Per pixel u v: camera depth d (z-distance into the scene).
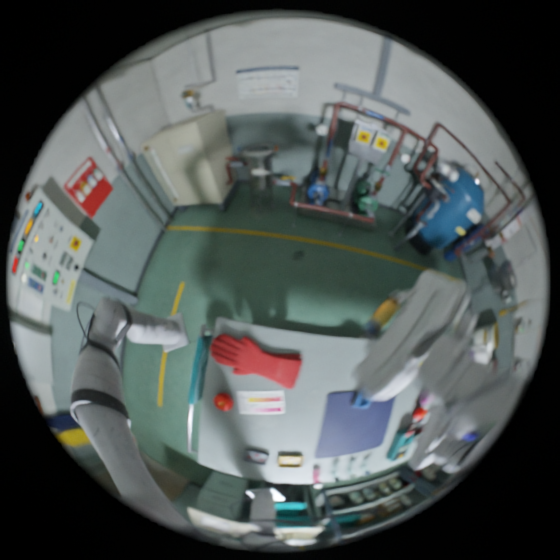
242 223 1.775
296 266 1.567
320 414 0.396
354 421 0.371
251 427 0.379
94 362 0.088
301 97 0.822
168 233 1.765
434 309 0.130
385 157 1.219
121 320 0.223
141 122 0.620
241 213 1.837
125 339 1.228
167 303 1.421
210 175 1.297
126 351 1.184
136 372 1.108
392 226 1.811
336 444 0.336
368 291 1.468
